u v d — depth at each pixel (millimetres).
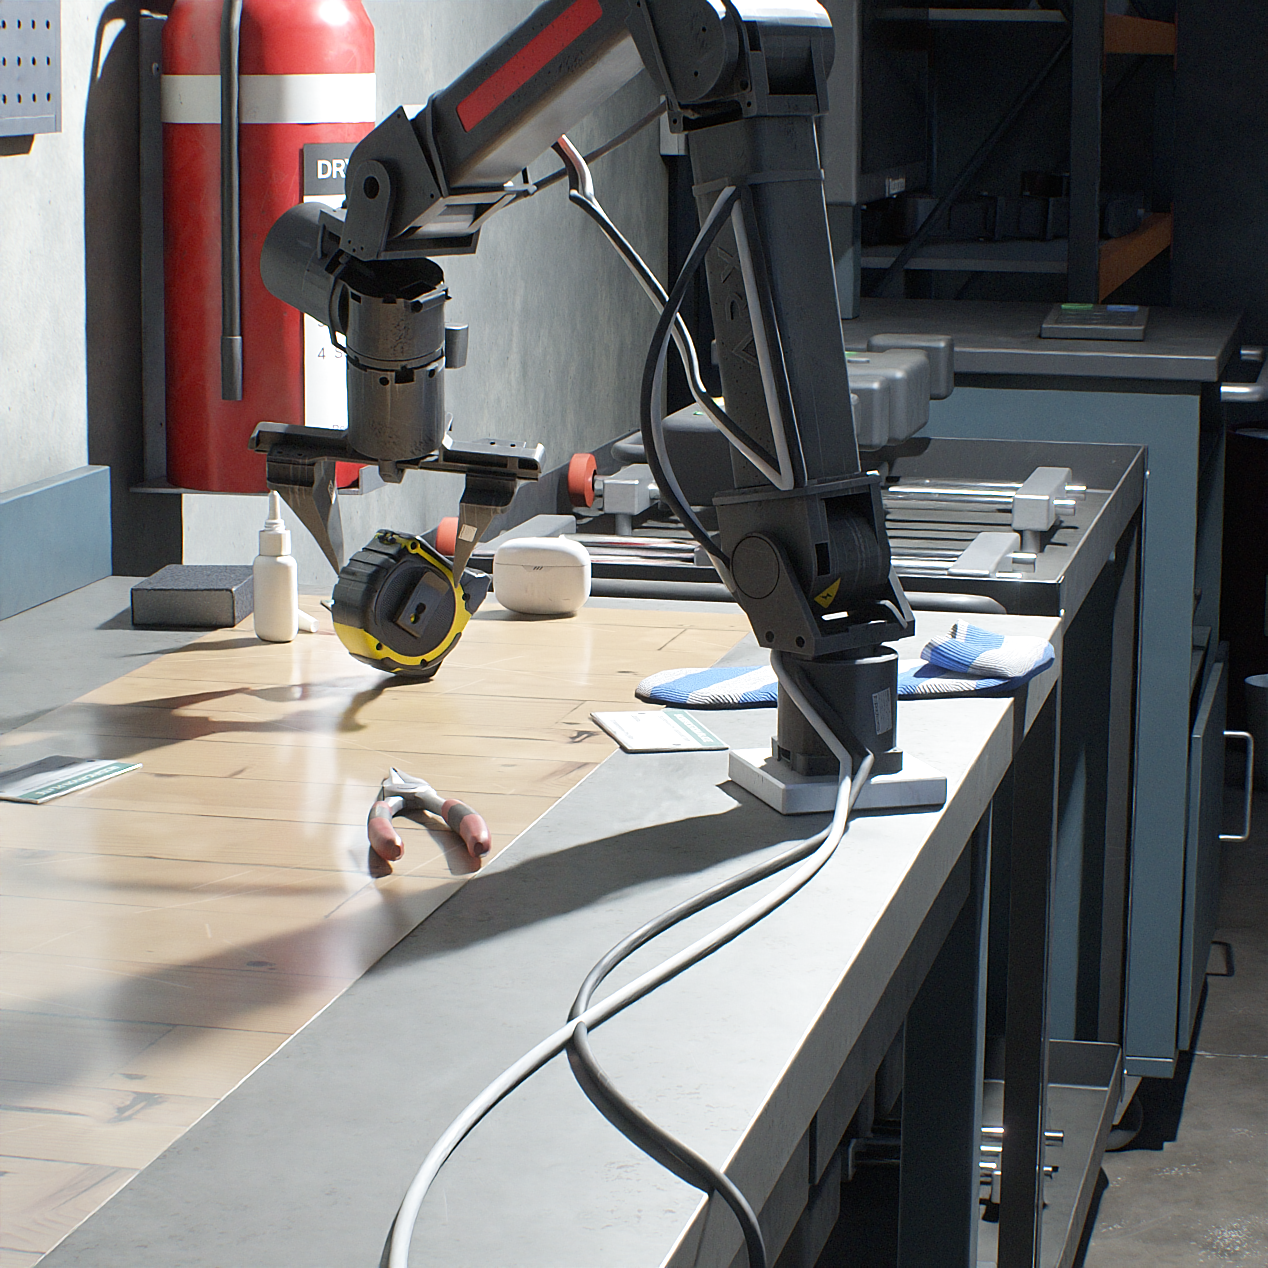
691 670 1963
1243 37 6227
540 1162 1123
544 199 3630
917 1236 2225
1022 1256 2707
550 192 3654
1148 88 6285
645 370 1614
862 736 1651
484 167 1783
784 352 1639
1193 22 6243
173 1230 1052
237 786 1685
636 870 1524
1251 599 5994
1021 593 2610
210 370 2411
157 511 2526
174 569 2222
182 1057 1232
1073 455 3532
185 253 2409
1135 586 3547
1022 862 2648
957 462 3562
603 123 3881
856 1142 3305
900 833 1599
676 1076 1219
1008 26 5597
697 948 1372
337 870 1516
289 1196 1086
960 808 1708
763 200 1635
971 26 5735
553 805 1650
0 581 2162
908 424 3139
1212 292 6328
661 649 2076
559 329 3723
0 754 1756
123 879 1495
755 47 1632
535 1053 1225
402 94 3093
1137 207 5525
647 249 4142
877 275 5996
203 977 1339
